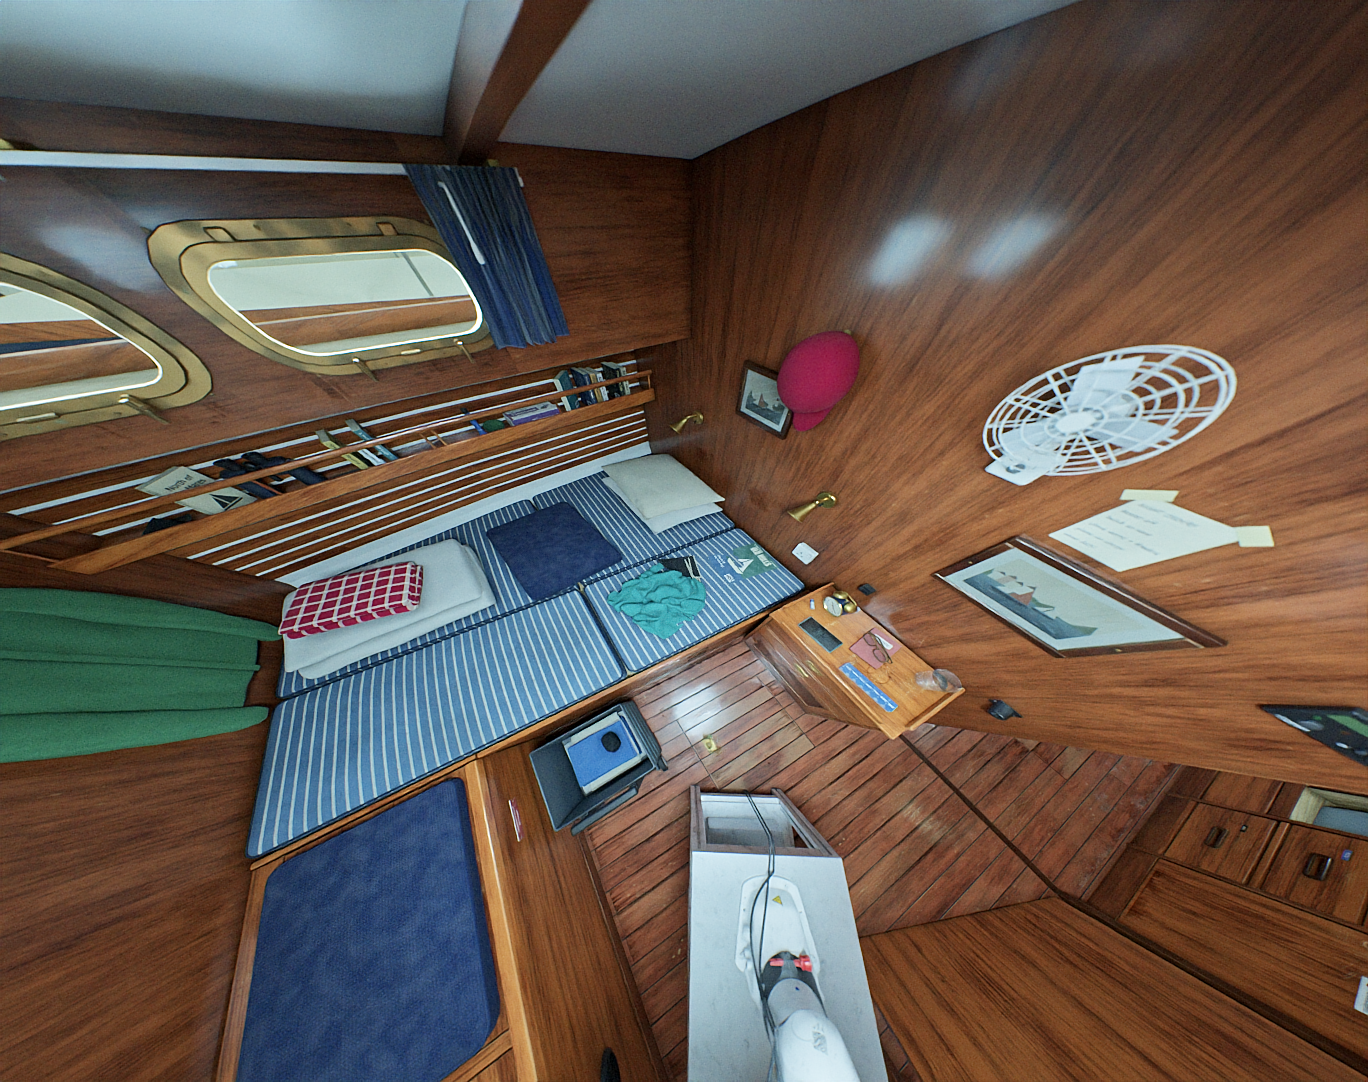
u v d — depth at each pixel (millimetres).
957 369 503
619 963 932
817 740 1360
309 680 1043
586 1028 722
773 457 1018
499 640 1127
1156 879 1005
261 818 808
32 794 591
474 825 808
